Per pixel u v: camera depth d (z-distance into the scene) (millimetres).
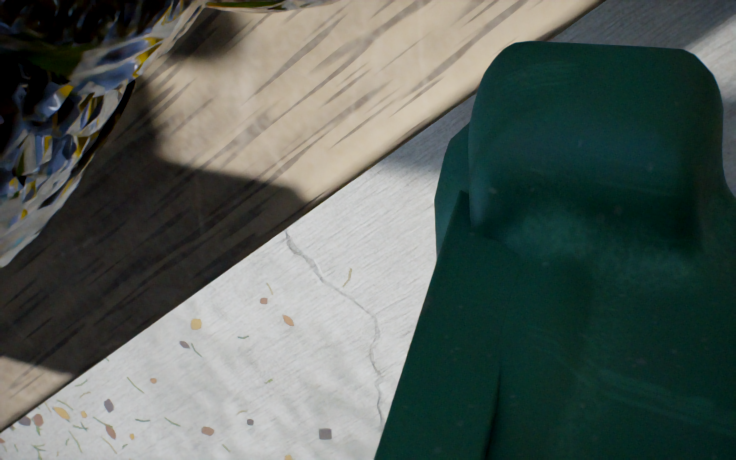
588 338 102
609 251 108
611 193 107
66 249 370
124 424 1808
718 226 111
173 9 168
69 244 369
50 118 165
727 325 103
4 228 174
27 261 379
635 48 114
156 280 361
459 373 98
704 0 1242
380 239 1507
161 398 1757
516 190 108
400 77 304
